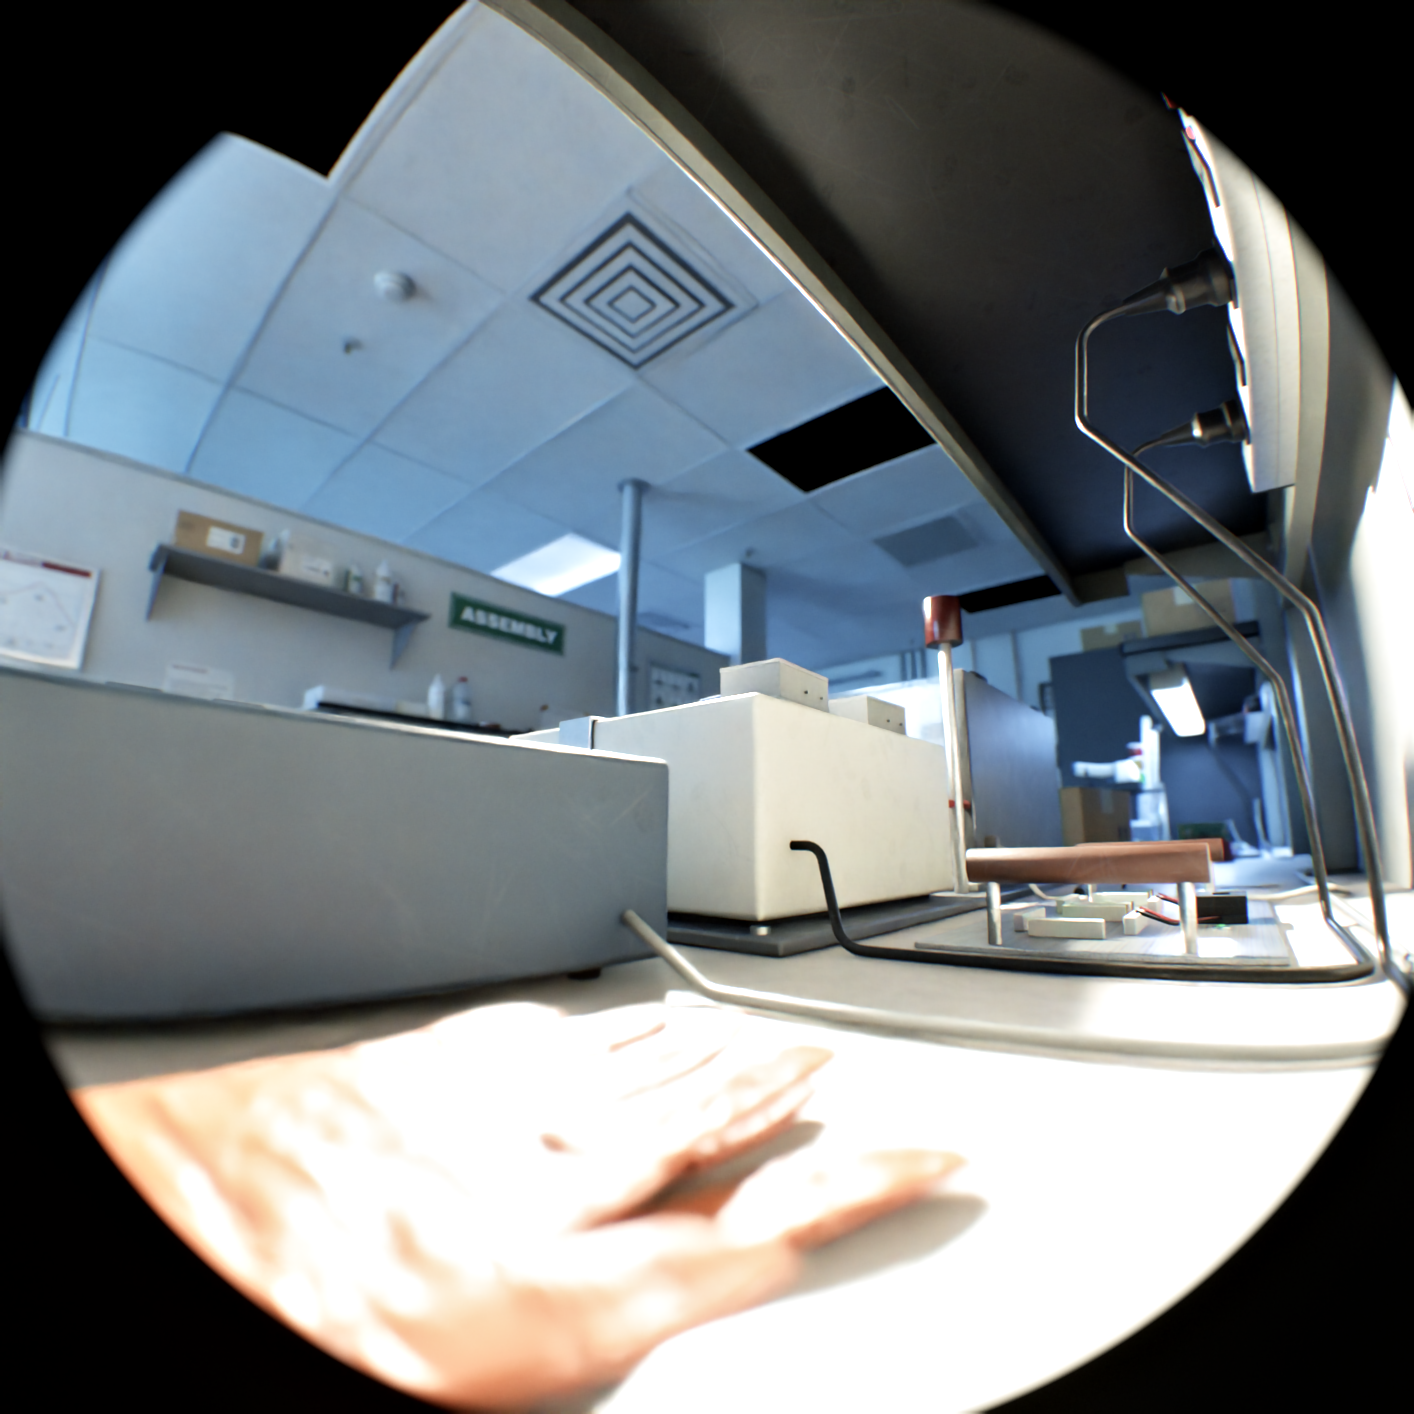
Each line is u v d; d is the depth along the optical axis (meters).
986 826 0.697
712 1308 0.058
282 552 2.060
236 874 0.178
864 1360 0.066
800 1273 0.085
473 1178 0.081
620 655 3.127
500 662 2.893
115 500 1.834
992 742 0.750
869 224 0.436
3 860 0.132
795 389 2.610
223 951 0.172
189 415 2.601
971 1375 0.060
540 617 3.091
